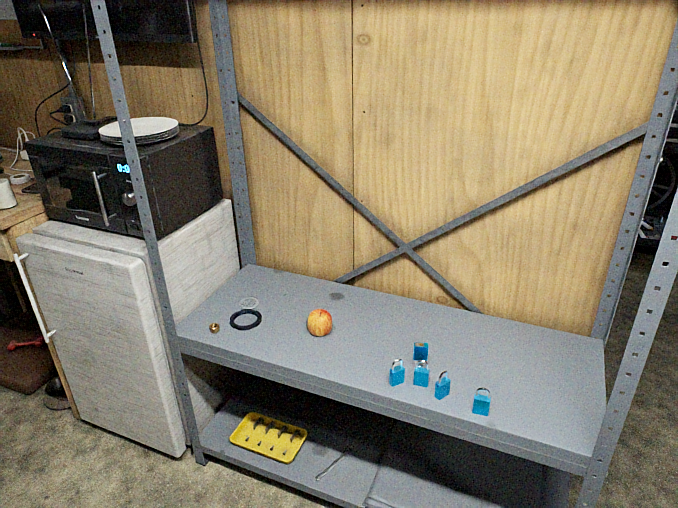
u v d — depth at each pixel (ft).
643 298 2.980
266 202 5.853
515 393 4.219
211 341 4.915
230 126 5.423
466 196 4.838
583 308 4.866
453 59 4.334
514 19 4.016
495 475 5.296
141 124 5.251
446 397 4.196
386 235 5.396
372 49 4.574
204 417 6.193
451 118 4.565
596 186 4.326
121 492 5.641
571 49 3.951
